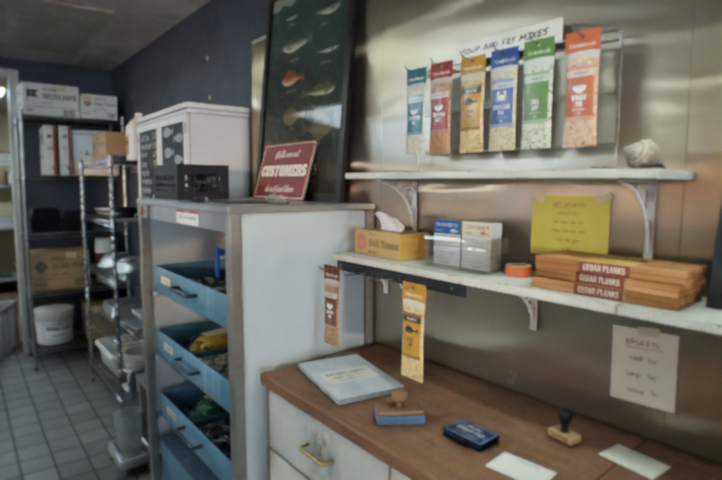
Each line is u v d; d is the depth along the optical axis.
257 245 1.490
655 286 0.890
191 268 2.217
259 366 1.530
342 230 1.687
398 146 1.656
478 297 1.441
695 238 1.002
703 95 0.973
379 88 1.709
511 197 1.336
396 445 1.073
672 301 0.871
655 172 0.870
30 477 2.414
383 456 1.065
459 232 1.304
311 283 1.626
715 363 0.985
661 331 1.063
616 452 1.035
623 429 1.137
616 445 1.064
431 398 1.315
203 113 2.295
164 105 3.383
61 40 3.423
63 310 3.985
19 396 3.348
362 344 1.789
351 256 1.525
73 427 2.942
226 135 2.378
